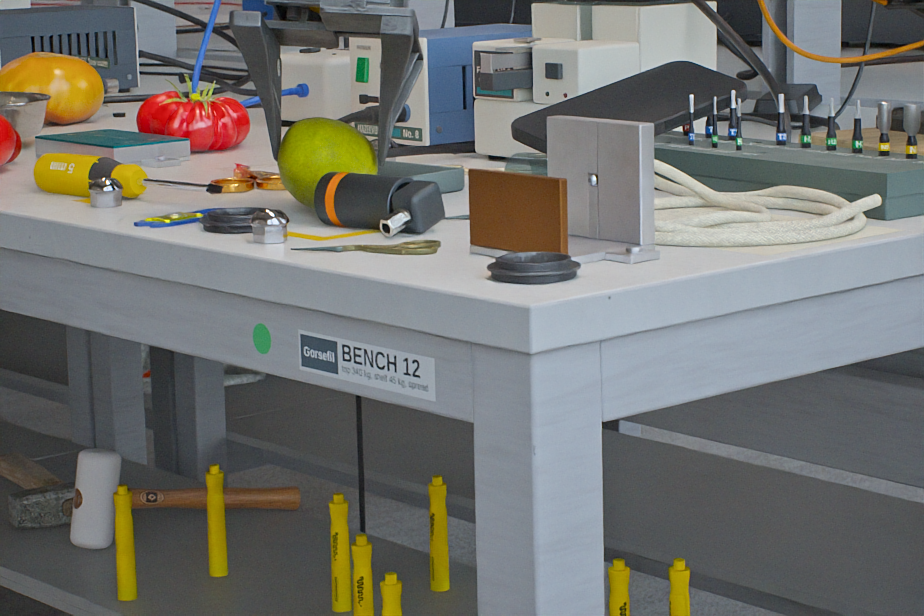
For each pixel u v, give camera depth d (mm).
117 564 2491
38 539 2740
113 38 2527
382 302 1280
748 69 2598
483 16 3318
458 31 1953
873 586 2480
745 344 1309
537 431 1208
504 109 1786
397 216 1421
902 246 1382
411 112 1887
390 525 3812
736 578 2538
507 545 1236
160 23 3101
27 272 1589
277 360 1377
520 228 1322
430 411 1273
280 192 1652
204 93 1949
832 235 1371
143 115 1906
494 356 1223
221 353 1421
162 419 3292
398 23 1457
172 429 3278
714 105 1593
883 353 1392
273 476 4149
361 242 1411
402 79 1499
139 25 3080
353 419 3311
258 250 1389
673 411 2330
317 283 1324
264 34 1481
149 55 2585
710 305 1276
